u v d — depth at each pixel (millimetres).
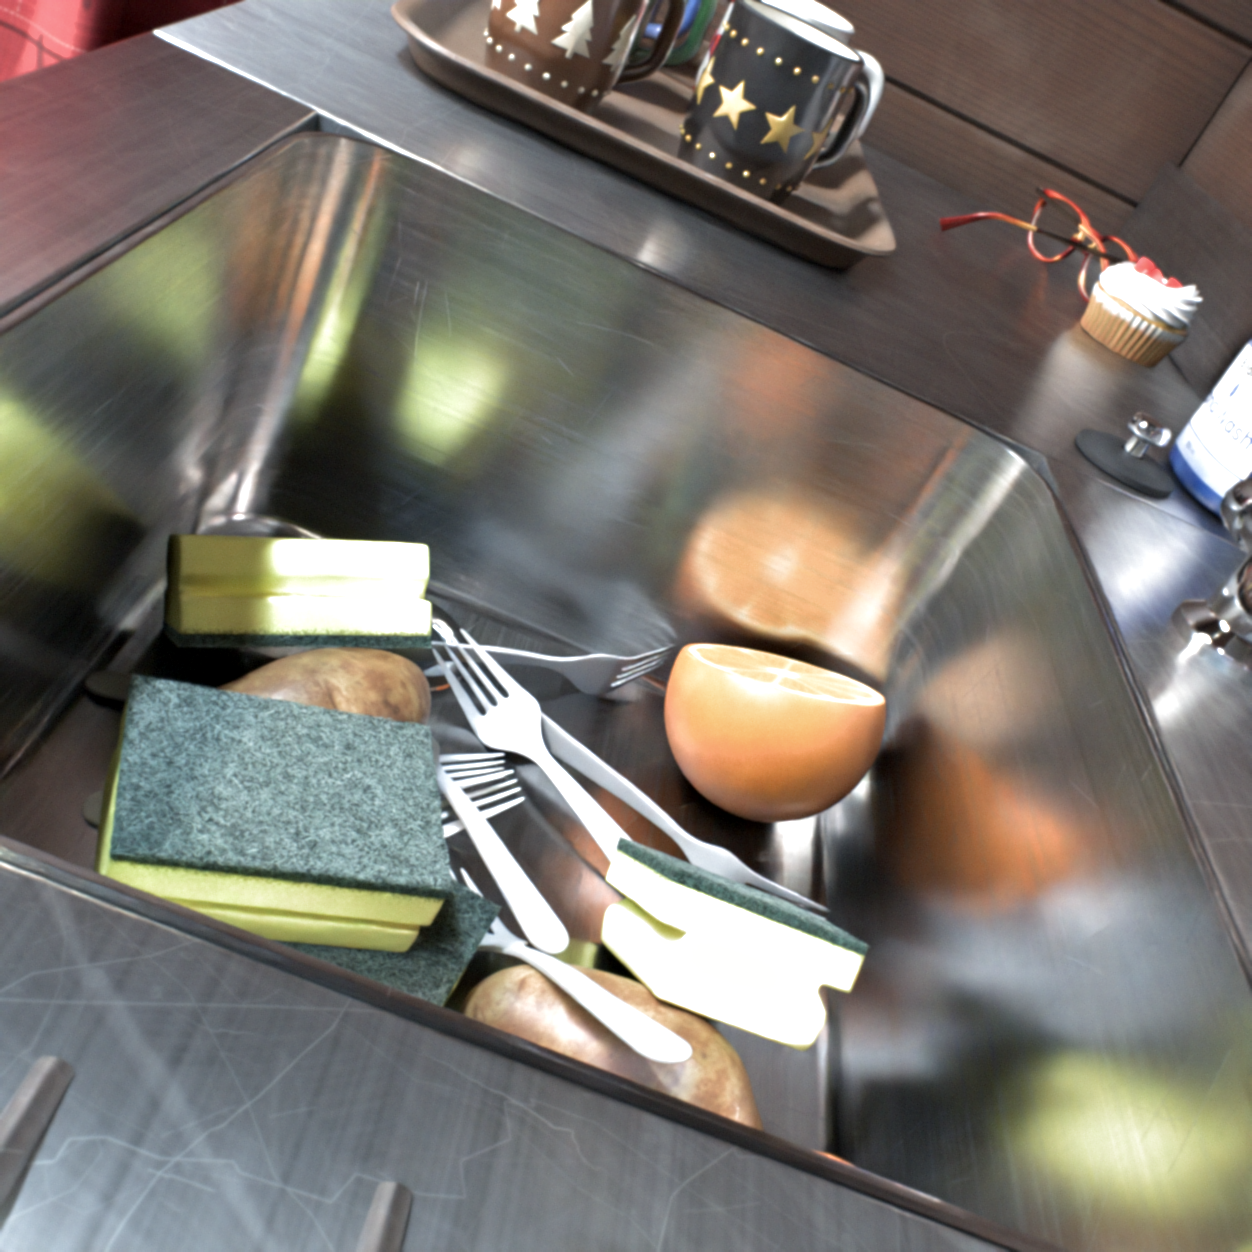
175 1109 182
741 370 583
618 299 572
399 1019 209
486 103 652
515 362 590
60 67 466
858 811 595
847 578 627
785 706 547
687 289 568
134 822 357
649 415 597
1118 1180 332
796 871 594
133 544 507
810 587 632
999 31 1004
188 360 483
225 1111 185
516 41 669
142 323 416
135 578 529
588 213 593
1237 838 378
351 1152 188
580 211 590
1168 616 497
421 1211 185
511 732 572
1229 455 619
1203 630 479
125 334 405
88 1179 169
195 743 389
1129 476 606
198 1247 169
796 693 549
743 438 598
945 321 710
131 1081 182
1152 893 372
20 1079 176
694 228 647
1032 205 1067
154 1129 178
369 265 574
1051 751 459
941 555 605
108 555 479
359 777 406
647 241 597
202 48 549
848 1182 222
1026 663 507
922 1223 220
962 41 1010
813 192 812
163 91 490
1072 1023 379
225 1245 170
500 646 636
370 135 554
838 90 675
